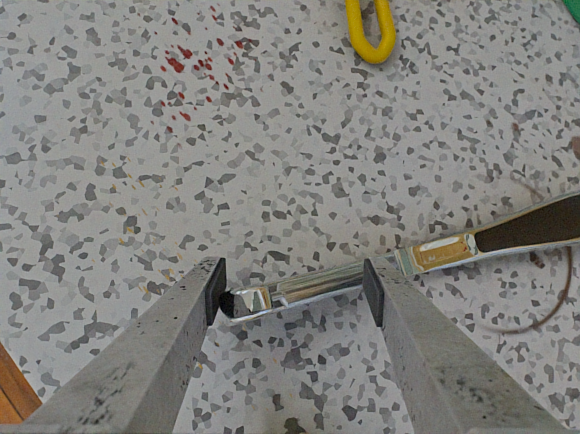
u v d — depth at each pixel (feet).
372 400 0.614
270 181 0.657
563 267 0.722
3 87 0.612
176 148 0.640
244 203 0.642
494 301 0.684
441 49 0.773
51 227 0.583
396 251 0.617
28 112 0.611
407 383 0.372
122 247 0.595
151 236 0.606
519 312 0.688
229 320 0.491
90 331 0.565
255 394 0.586
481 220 0.712
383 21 0.720
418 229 0.687
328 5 0.747
